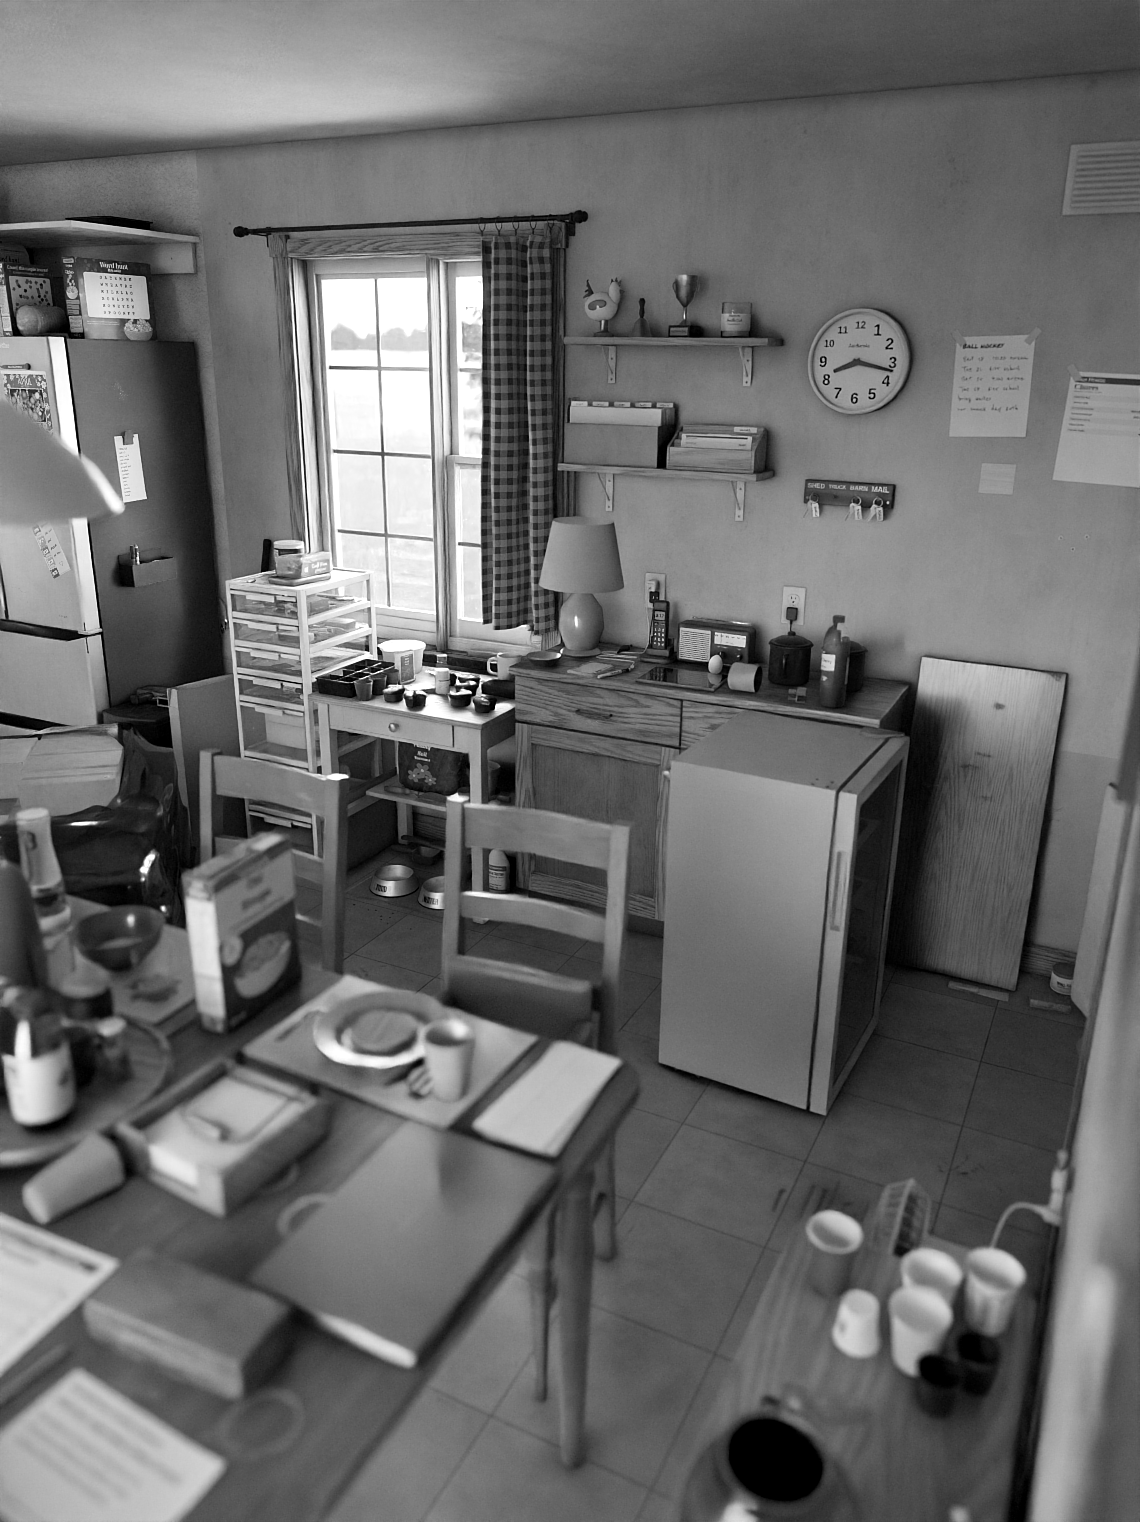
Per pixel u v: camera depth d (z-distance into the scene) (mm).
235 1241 1377
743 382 3389
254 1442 1123
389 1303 1262
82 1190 1414
